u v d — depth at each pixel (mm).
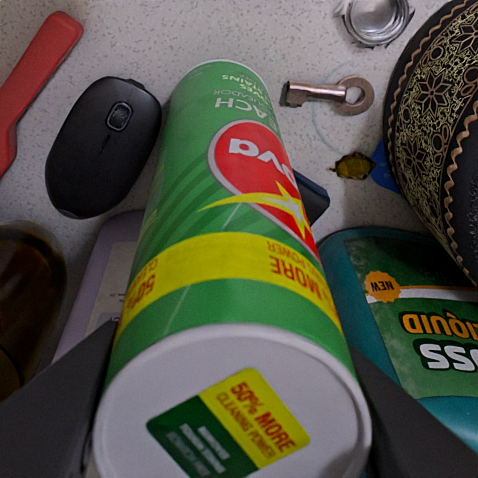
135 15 257
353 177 280
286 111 272
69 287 297
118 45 261
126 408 95
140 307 105
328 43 262
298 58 264
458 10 242
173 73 265
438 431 97
